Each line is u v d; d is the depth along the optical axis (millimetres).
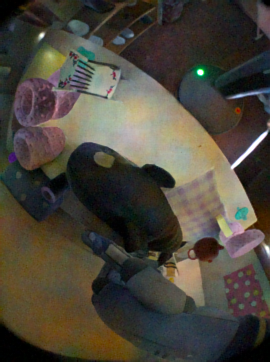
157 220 178
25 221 210
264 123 782
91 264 272
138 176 186
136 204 164
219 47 538
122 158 194
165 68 736
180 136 196
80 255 271
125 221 161
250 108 758
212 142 192
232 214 266
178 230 219
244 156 963
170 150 209
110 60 142
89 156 164
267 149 721
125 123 195
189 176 228
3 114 283
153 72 764
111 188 158
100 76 124
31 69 131
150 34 574
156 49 653
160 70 750
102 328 117
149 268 65
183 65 702
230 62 592
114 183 161
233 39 440
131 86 164
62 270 200
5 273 78
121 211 162
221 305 275
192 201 254
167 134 197
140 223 169
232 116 632
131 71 152
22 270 120
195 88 594
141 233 169
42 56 119
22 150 145
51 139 172
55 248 232
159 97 170
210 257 252
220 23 368
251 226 493
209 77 540
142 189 175
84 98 177
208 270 523
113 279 63
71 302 143
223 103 605
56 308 105
